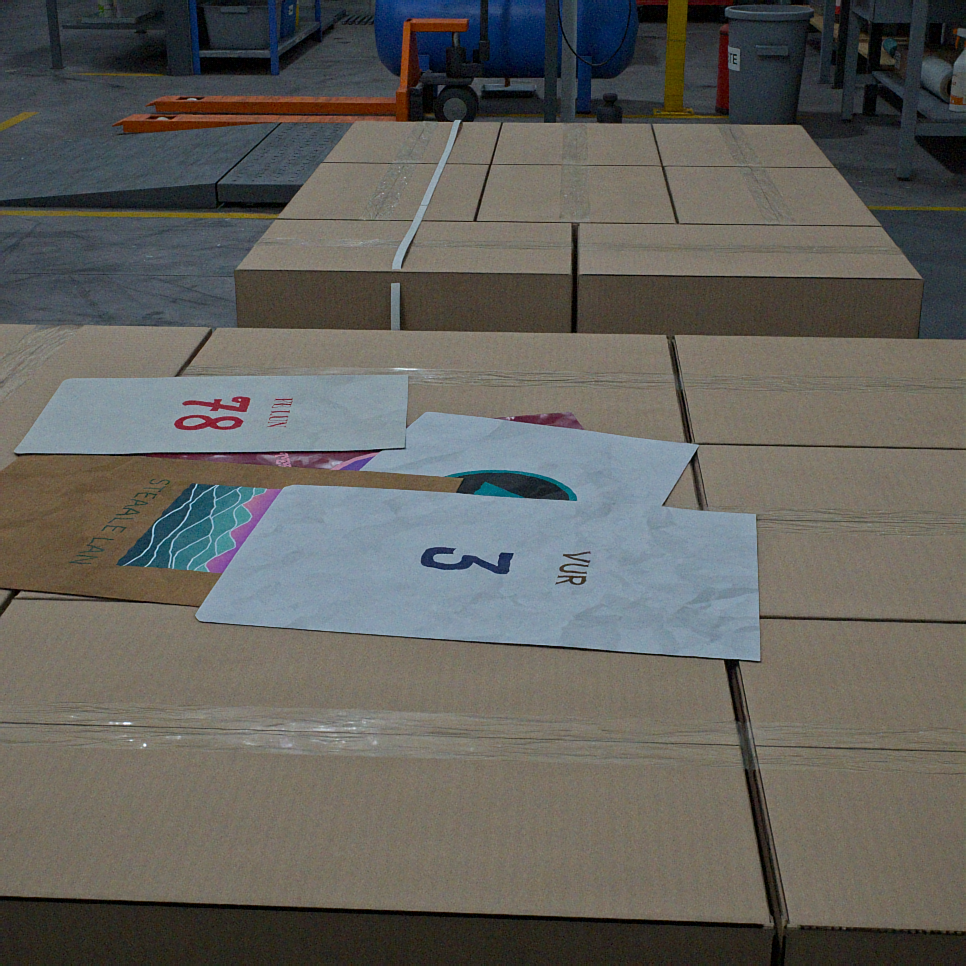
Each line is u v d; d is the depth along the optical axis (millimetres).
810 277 2055
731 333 2089
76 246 4655
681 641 946
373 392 1378
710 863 742
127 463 1218
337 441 1260
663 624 967
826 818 777
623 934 706
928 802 789
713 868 738
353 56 8850
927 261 4431
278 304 2110
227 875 733
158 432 1284
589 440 1263
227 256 4540
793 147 2935
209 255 4551
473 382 1407
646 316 2087
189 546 1071
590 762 824
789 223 2347
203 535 1089
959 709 873
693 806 786
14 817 778
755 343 1517
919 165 5824
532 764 822
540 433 1278
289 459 1228
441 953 716
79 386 1391
